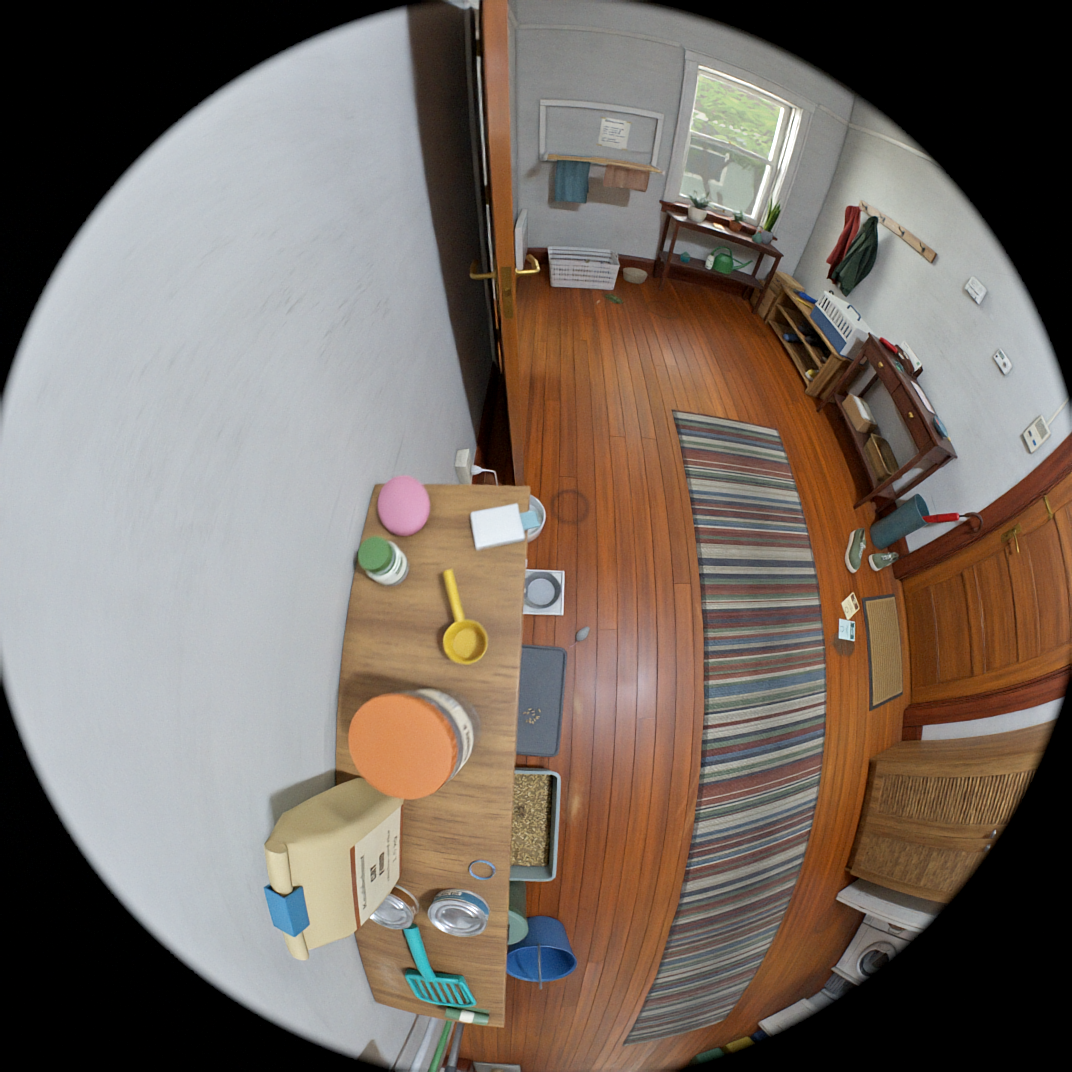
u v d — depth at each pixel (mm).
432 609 486
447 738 271
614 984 605
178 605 176
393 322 537
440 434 937
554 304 2177
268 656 295
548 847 976
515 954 675
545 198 1851
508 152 341
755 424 1770
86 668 68
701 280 2391
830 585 1401
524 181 1699
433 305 722
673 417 1762
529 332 2031
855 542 1416
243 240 153
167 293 103
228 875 118
